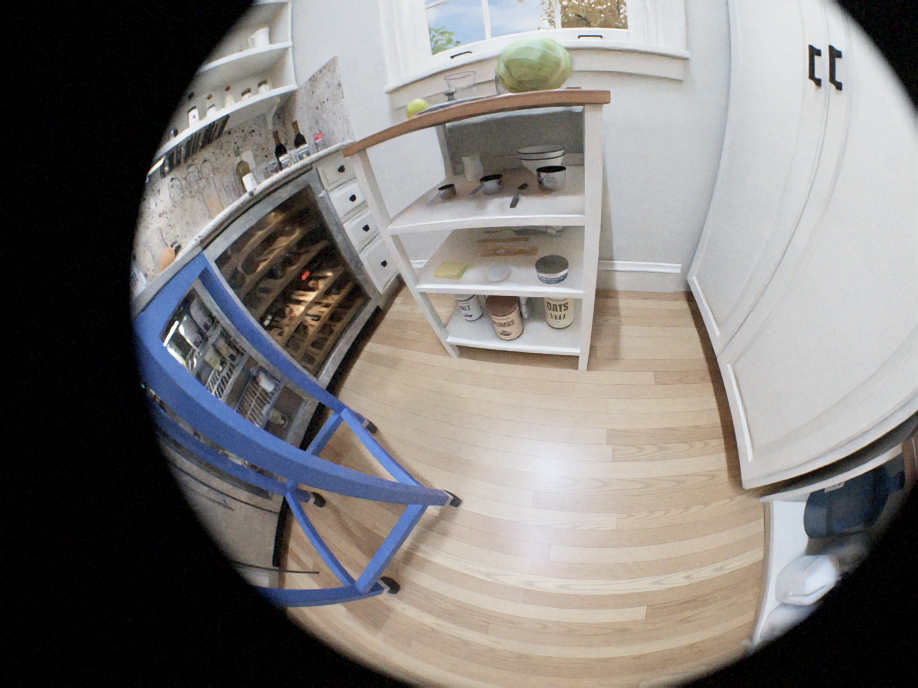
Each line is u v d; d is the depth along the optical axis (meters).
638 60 0.487
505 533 0.474
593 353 0.933
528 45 0.258
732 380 0.592
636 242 1.000
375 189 0.466
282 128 0.580
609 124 0.680
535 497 0.561
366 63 0.492
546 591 0.325
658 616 0.195
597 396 0.799
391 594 0.235
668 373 0.828
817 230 0.279
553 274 0.606
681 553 0.356
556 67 0.301
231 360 0.328
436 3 0.375
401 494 0.323
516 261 0.721
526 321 0.913
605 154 0.761
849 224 0.185
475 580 0.345
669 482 0.542
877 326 0.128
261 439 0.108
